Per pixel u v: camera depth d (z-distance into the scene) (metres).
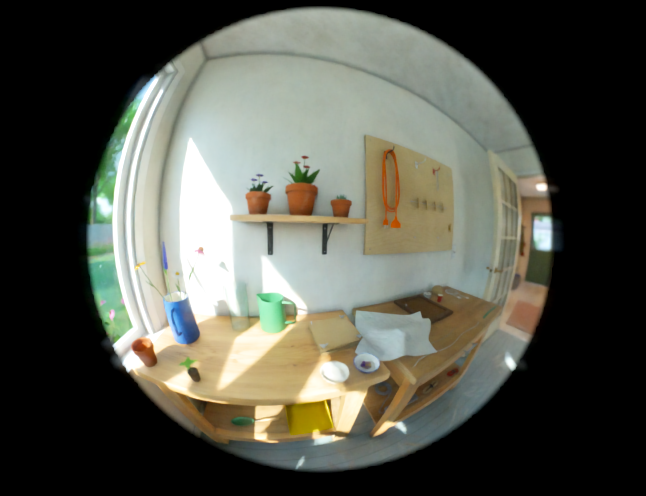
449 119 0.931
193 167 0.549
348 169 0.733
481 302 0.666
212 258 0.616
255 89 0.566
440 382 0.619
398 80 0.716
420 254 0.907
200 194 0.575
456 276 1.069
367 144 0.729
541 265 1.441
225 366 0.354
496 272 0.841
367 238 0.775
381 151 0.753
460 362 0.858
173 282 0.567
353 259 0.784
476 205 1.093
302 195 0.535
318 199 0.711
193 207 0.572
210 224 0.601
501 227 0.795
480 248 1.179
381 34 0.352
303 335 0.577
